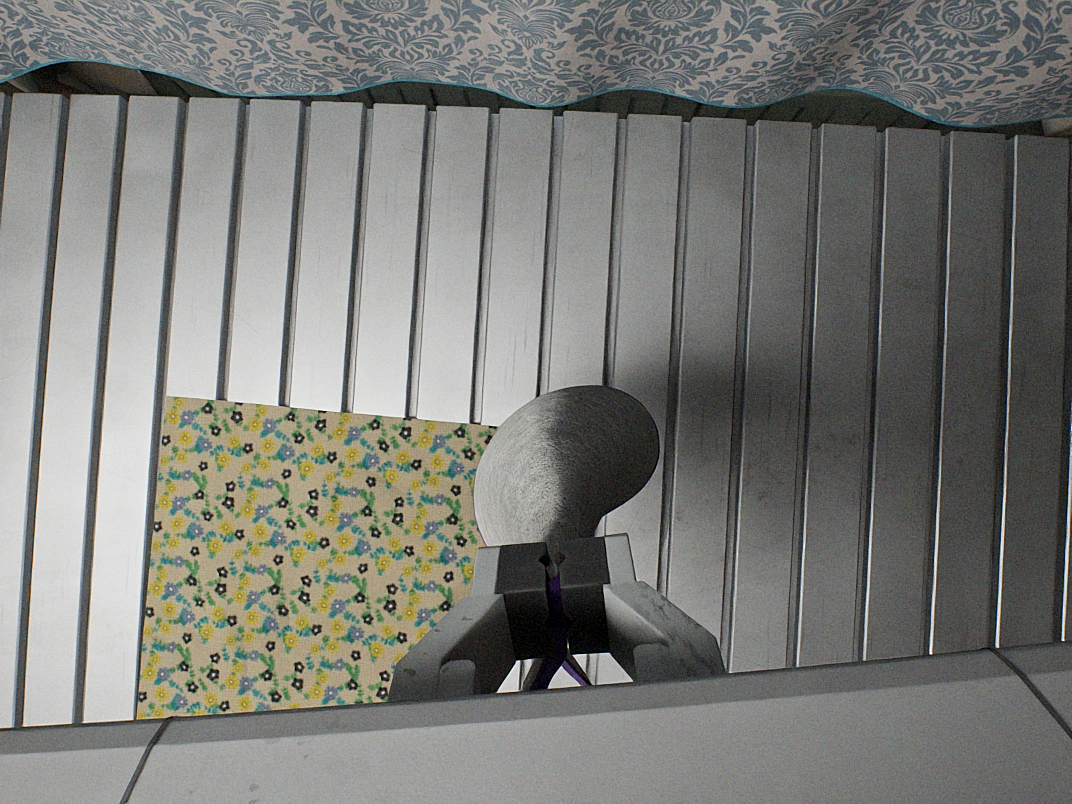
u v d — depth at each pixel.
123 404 0.599
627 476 0.310
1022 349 0.575
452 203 0.595
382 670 0.584
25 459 0.600
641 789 0.082
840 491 0.577
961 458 0.574
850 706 0.088
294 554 0.589
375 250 0.595
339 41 0.523
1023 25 0.453
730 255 0.585
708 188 0.588
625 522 0.582
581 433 0.242
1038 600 0.569
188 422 0.596
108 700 0.591
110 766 0.094
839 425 0.578
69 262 0.604
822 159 0.585
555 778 0.085
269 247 0.599
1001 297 0.589
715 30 0.492
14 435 0.601
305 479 0.591
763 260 0.584
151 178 0.604
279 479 0.591
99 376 0.605
